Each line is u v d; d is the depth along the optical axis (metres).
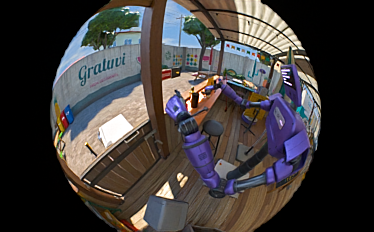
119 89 4.337
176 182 1.162
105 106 2.785
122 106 2.849
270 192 0.591
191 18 3.621
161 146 1.221
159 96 0.834
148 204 0.435
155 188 1.023
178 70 0.980
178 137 1.689
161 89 0.821
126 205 0.593
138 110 2.707
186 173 1.310
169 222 0.262
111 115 2.367
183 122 0.438
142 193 0.896
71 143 0.862
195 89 1.687
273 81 4.926
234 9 0.501
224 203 0.797
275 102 0.496
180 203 0.463
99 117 2.197
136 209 0.601
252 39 1.504
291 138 0.183
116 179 0.631
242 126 2.367
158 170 1.306
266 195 0.590
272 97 0.593
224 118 2.671
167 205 0.392
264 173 0.241
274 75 4.593
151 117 0.942
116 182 0.627
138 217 0.465
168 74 0.870
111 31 2.996
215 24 1.300
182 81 5.563
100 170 0.436
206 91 1.330
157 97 0.815
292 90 0.224
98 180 0.363
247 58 5.523
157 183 1.105
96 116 2.212
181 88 4.471
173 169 1.357
